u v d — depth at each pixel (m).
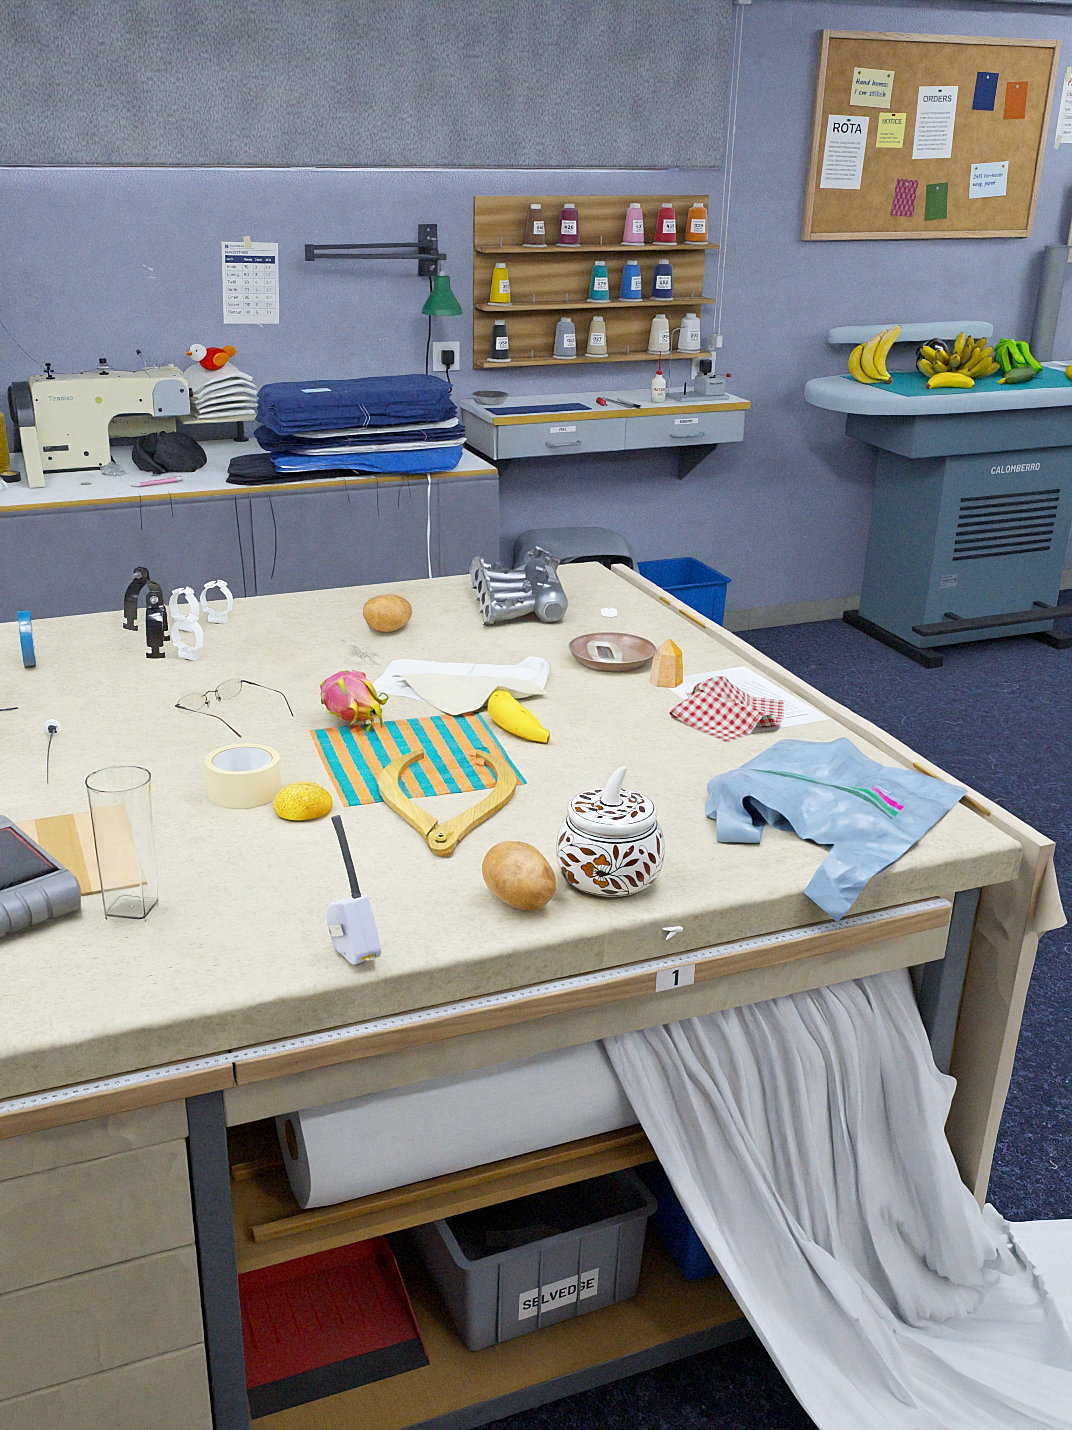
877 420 4.509
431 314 3.922
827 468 4.878
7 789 1.898
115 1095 1.421
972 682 4.585
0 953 1.538
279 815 1.833
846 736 2.117
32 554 3.393
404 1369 1.906
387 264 4.040
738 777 1.883
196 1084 1.453
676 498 4.695
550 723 2.140
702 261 4.392
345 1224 1.729
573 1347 1.946
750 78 4.239
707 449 4.460
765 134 4.325
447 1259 1.940
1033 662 4.764
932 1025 1.942
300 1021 1.501
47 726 2.051
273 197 3.854
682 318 4.440
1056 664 4.751
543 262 4.199
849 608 5.133
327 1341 1.942
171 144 3.654
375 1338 1.948
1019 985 1.930
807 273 4.562
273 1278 2.032
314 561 3.672
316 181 3.880
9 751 2.007
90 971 1.509
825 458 4.859
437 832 1.783
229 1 3.583
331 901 1.652
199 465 3.684
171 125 3.641
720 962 1.667
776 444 4.763
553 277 4.229
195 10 3.558
